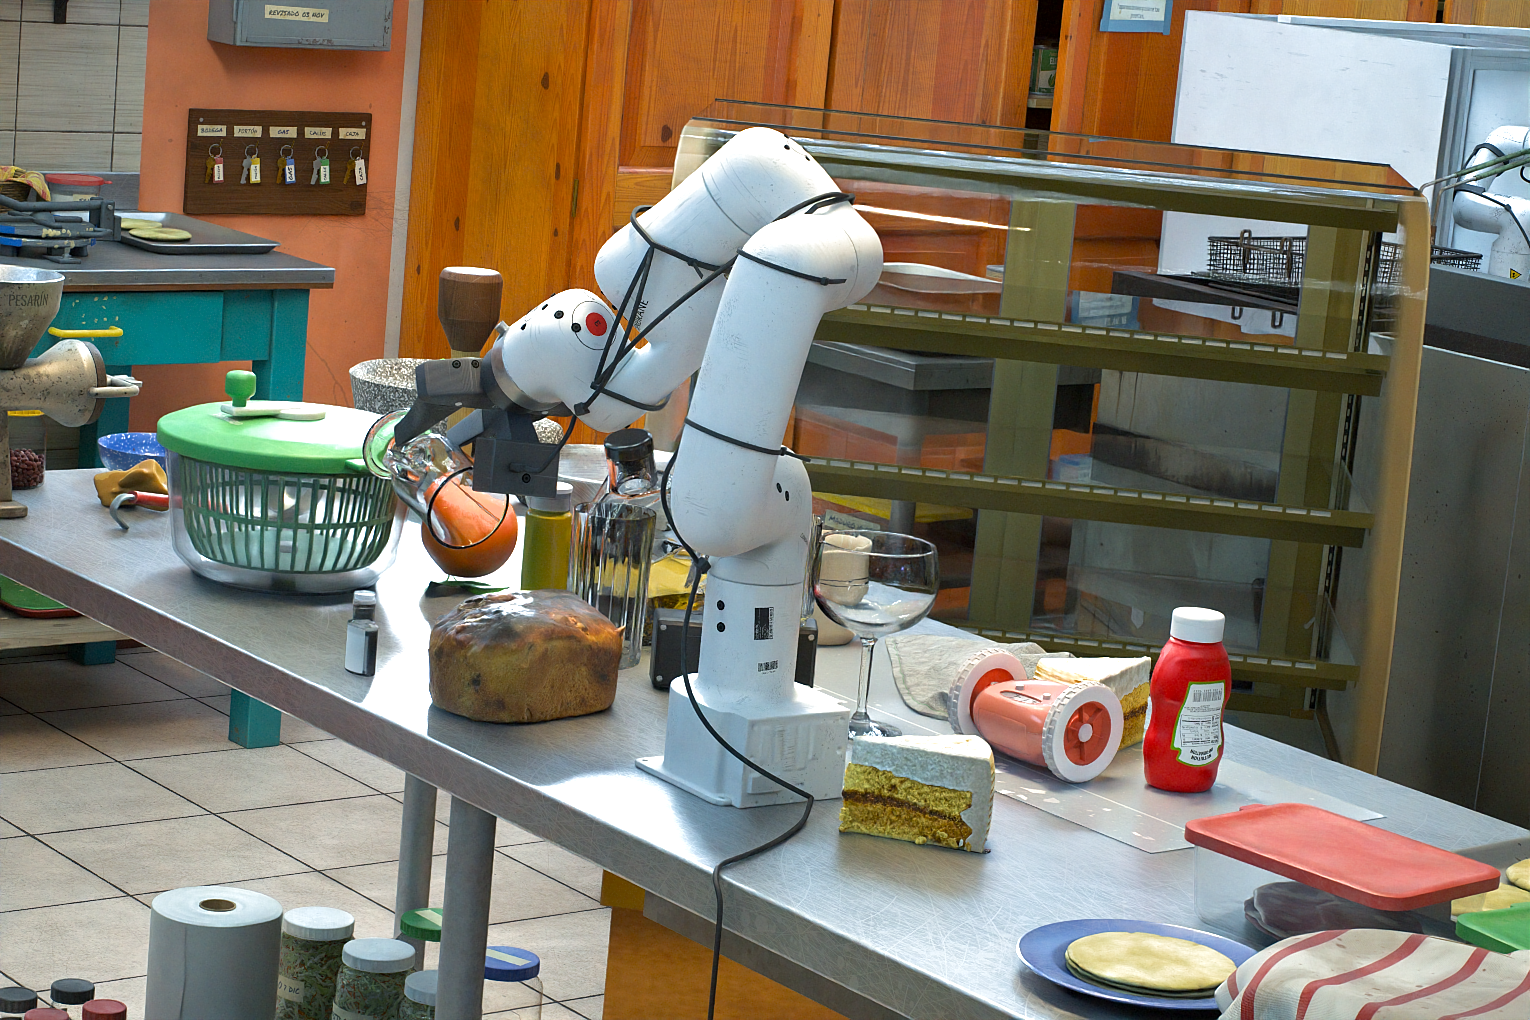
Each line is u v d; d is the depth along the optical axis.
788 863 2.693
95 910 5.235
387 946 4.054
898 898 2.631
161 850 5.554
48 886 5.326
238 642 3.217
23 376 3.632
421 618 3.377
